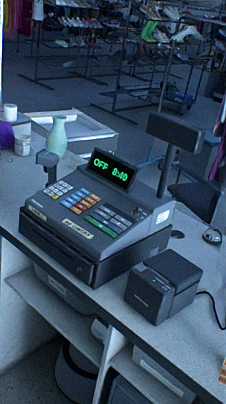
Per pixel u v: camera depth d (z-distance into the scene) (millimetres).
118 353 1396
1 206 1683
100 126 3003
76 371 1889
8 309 1833
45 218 1419
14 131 2294
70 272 1386
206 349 1182
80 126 3092
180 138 1328
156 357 1154
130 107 6351
